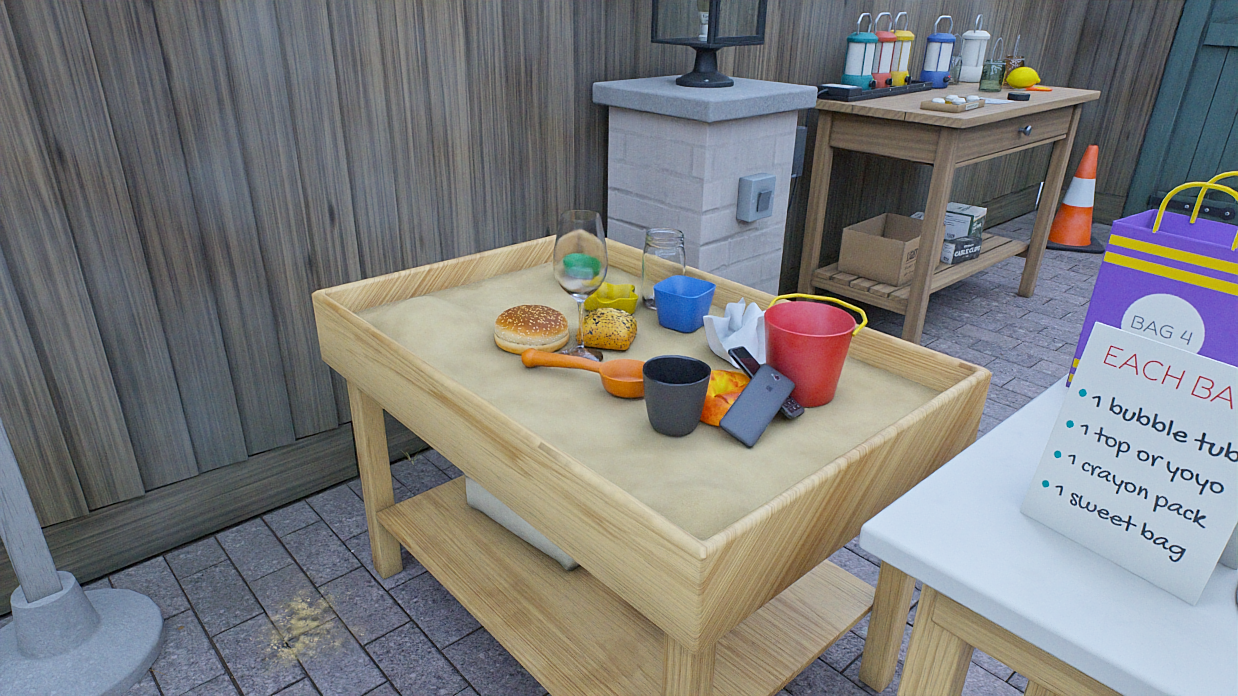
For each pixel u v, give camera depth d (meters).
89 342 1.403
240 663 1.372
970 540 0.568
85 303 1.378
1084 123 3.931
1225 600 0.515
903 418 0.968
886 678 1.321
